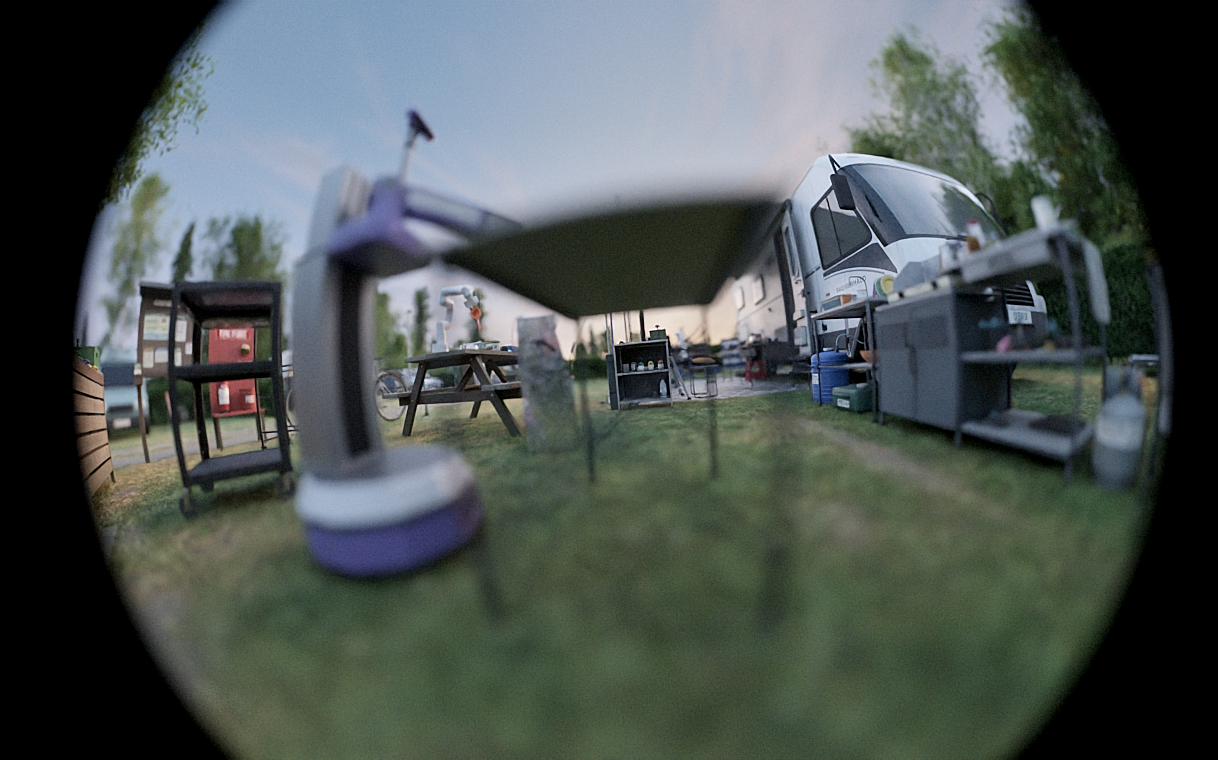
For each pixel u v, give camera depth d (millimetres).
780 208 379
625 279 737
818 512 754
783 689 256
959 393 805
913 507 600
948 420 866
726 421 2236
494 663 335
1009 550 236
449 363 450
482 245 436
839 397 2014
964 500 504
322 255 597
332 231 602
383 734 140
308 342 601
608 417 3074
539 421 1812
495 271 565
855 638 287
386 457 825
